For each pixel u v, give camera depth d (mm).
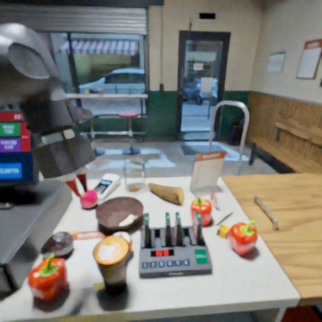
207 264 566
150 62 3879
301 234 713
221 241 679
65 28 3511
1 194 711
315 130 2506
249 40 3862
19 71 279
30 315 468
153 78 4001
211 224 753
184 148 4170
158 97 4156
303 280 555
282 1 3160
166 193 861
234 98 4293
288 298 512
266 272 576
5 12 3352
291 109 3006
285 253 637
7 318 462
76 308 483
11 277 500
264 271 579
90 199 801
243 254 632
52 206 701
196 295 515
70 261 600
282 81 3204
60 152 380
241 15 3683
